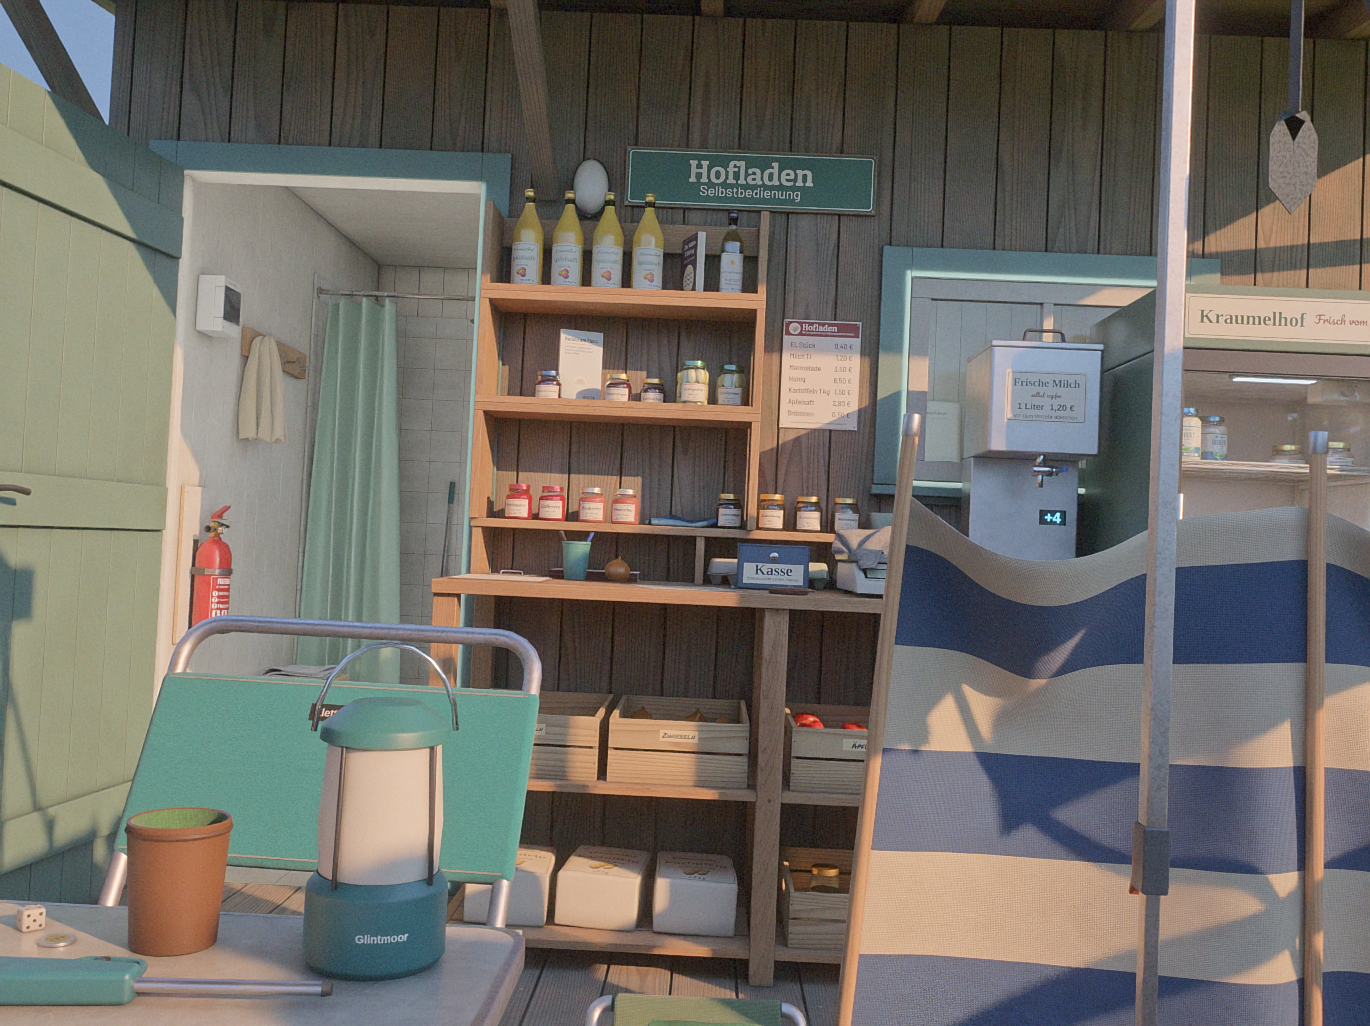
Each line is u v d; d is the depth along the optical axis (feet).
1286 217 11.410
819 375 11.433
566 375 11.150
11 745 9.423
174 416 11.719
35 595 9.631
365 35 11.652
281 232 15.446
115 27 11.709
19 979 2.530
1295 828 5.478
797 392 11.432
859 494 11.411
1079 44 11.502
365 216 16.835
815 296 11.477
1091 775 5.797
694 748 9.552
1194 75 11.469
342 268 17.974
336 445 16.537
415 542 19.680
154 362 11.141
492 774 4.751
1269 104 11.448
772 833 9.377
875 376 11.444
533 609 11.438
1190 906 5.490
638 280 11.025
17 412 9.334
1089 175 11.459
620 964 9.689
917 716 5.636
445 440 19.724
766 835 9.378
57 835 9.934
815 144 11.524
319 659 16.734
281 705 4.940
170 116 11.668
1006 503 10.607
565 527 10.847
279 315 15.509
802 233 11.499
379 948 2.761
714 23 11.584
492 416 11.303
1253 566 5.642
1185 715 5.709
